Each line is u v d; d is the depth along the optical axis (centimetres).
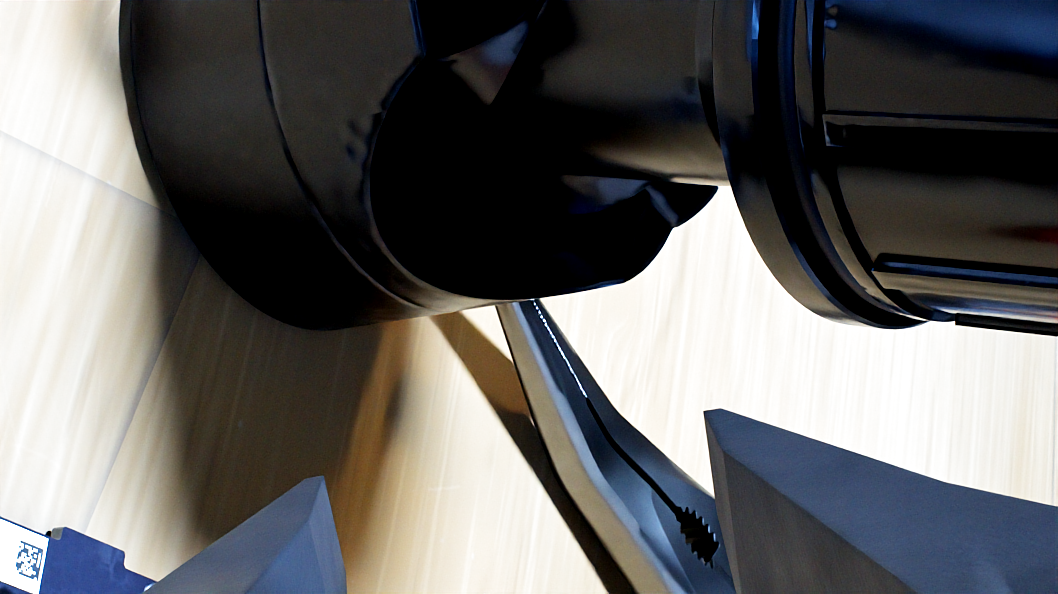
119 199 26.4
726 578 35.1
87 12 26.4
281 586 16.3
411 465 30.7
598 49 24.7
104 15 26.6
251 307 28.2
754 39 21.6
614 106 24.8
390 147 27.6
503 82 25.7
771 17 21.8
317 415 29.0
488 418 32.4
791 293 23.3
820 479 15.8
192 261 27.4
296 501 18.0
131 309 26.3
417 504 30.7
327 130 25.4
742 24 21.7
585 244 27.9
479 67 25.5
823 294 23.0
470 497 31.8
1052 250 20.8
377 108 25.0
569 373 32.2
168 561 26.3
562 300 34.6
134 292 26.4
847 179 21.7
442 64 25.5
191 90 26.2
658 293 37.2
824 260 22.9
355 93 25.0
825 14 21.4
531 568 32.9
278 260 26.9
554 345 31.8
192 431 27.0
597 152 25.6
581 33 24.8
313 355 29.1
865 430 43.5
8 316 24.6
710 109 23.9
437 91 26.1
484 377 32.5
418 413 31.0
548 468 33.6
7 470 24.3
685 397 37.5
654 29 24.1
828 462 16.2
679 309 37.8
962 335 48.5
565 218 28.9
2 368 24.5
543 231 28.9
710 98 23.8
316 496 18.0
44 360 25.0
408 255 26.5
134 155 26.7
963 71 20.5
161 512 26.3
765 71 21.8
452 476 31.5
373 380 30.2
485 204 29.2
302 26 25.3
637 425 36.0
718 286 39.1
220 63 25.9
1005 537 13.6
